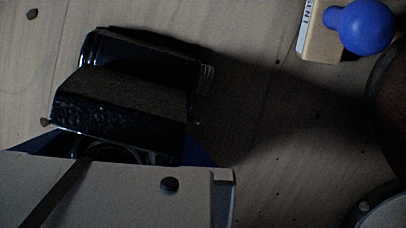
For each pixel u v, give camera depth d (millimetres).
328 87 230
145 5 199
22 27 199
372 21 139
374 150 258
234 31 209
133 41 191
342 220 291
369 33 141
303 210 281
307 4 195
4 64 209
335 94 233
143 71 186
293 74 224
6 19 196
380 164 265
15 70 211
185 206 88
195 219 83
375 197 268
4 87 216
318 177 266
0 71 211
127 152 167
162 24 205
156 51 189
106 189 93
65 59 211
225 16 205
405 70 176
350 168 264
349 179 269
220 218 124
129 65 184
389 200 259
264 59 219
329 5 185
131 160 170
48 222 77
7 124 229
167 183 95
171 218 83
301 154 254
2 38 201
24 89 218
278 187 267
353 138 251
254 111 235
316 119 241
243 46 214
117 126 134
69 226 76
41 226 75
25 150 136
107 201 88
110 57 182
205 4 201
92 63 181
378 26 139
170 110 146
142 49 187
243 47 214
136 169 105
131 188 95
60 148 156
